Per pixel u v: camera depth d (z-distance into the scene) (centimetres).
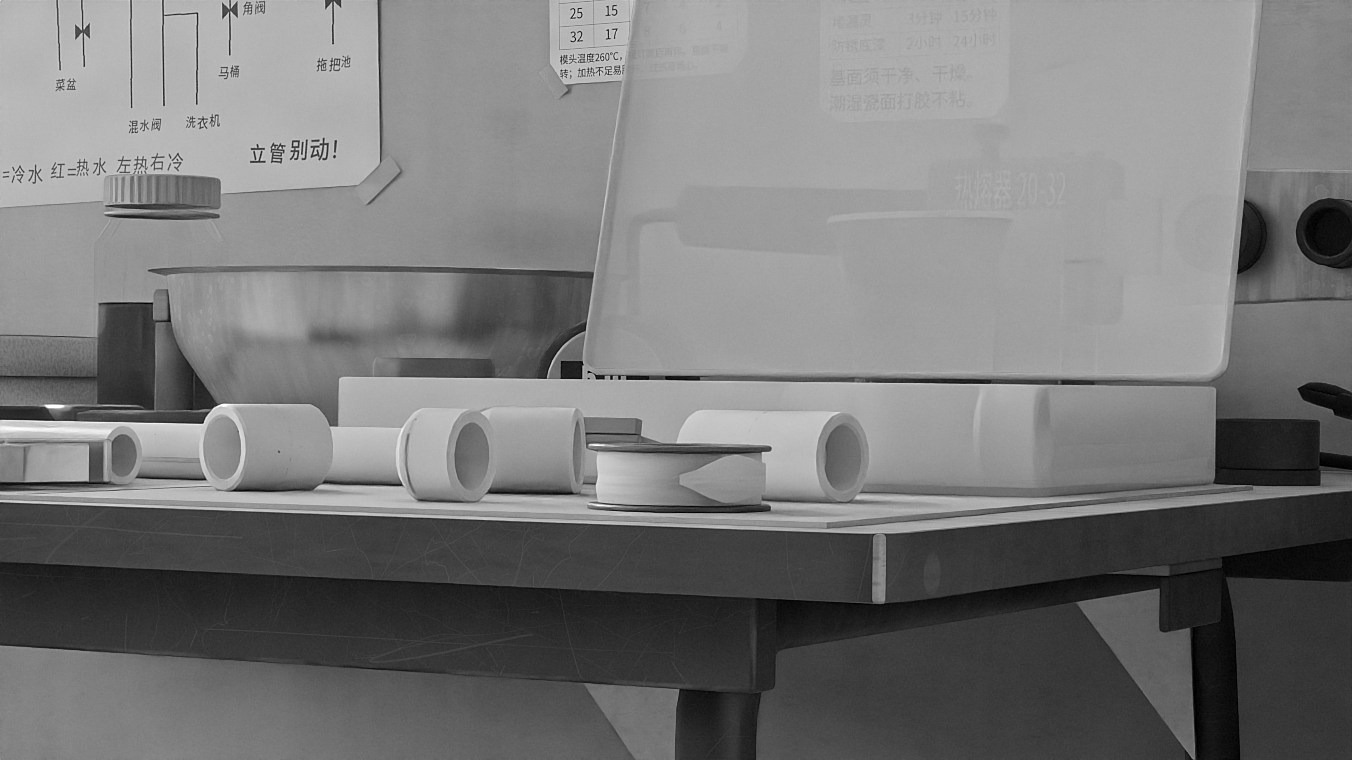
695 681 86.9
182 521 89.7
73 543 91.5
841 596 79.8
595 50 167.0
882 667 159.0
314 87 175.6
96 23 182.9
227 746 178.4
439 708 171.6
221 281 143.5
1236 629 150.2
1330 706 148.1
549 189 168.4
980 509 92.0
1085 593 120.5
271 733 176.9
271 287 141.8
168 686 180.4
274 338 142.2
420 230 172.3
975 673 156.6
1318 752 148.3
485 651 90.1
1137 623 135.6
